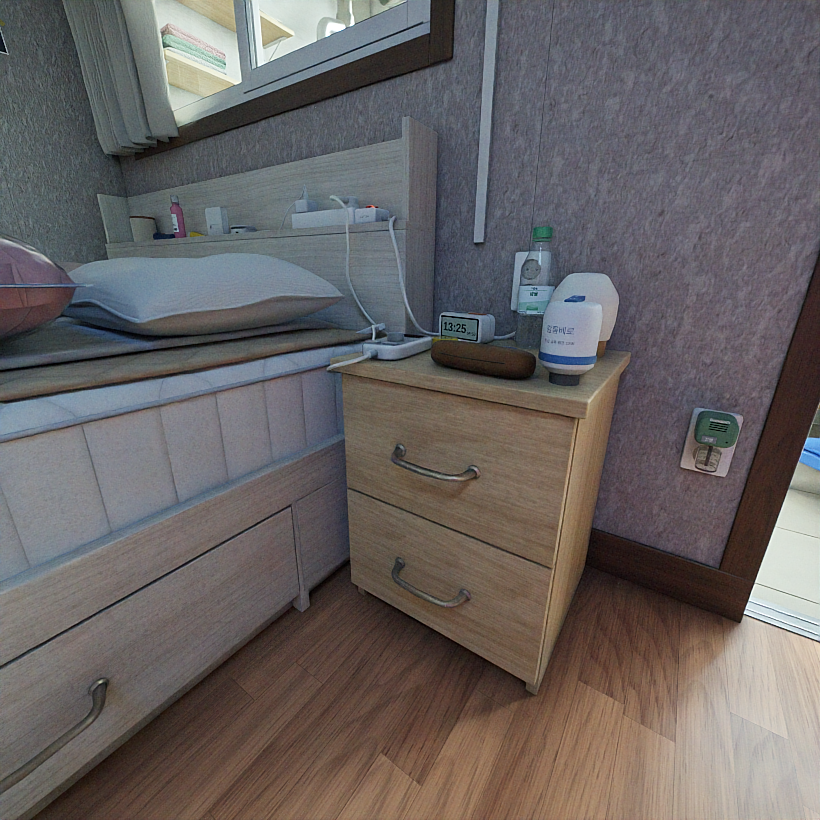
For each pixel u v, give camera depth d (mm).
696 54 595
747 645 711
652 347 725
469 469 547
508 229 815
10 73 1322
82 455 444
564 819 479
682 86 613
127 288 590
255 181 1166
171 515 517
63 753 462
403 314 863
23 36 1330
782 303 613
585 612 777
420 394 571
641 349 736
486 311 888
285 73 1057
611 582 855
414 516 642
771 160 580
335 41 950
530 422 487
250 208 1208
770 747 556
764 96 567
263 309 702
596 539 872
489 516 558
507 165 785
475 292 891
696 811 488
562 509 501
